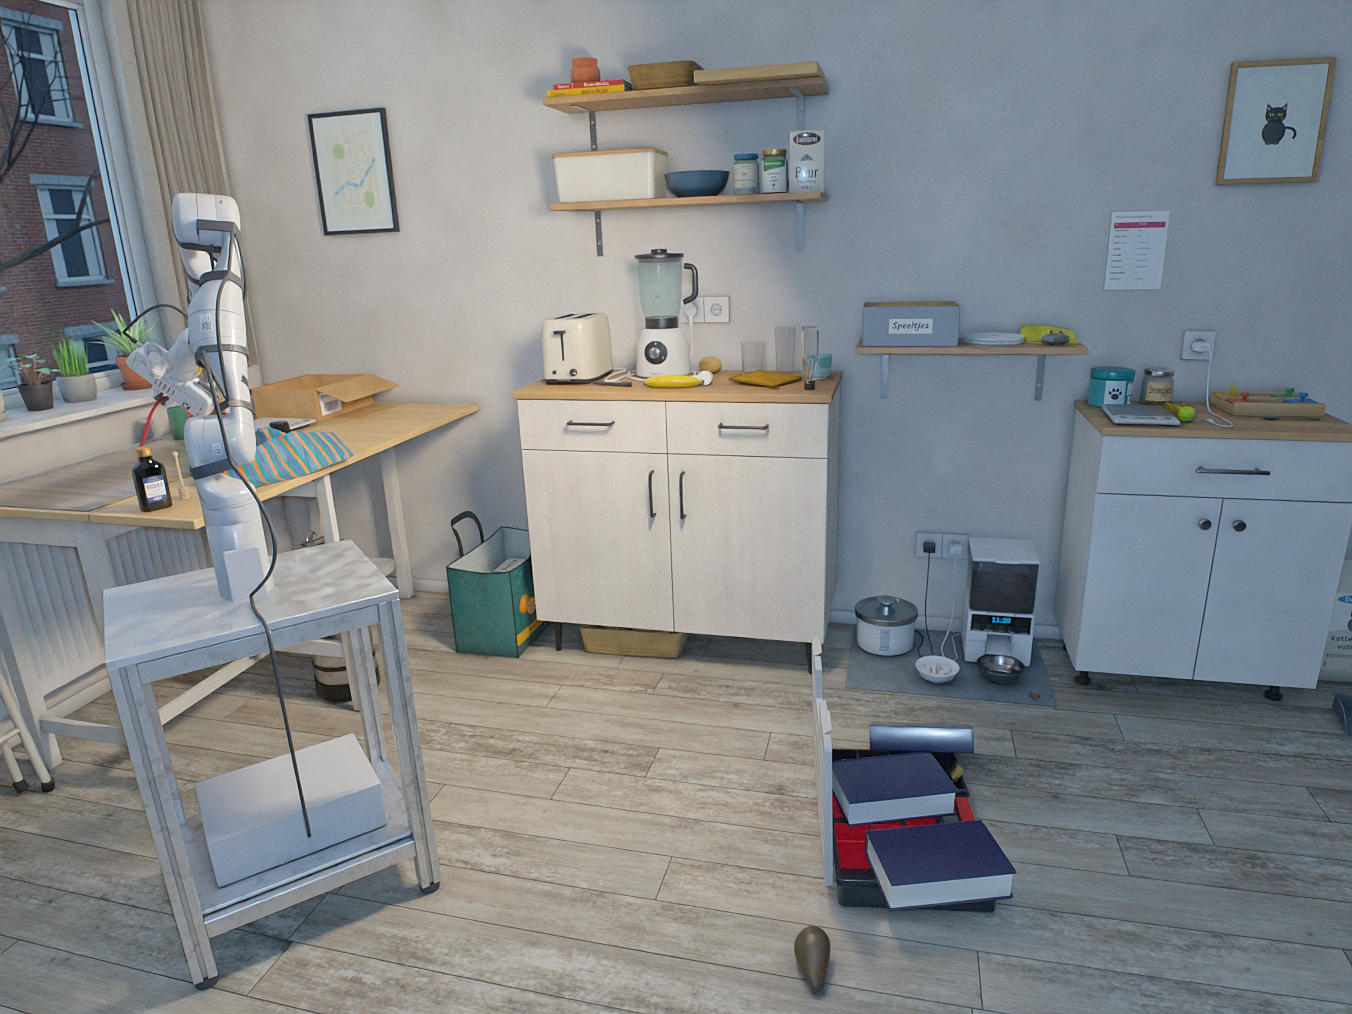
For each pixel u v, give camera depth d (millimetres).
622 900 1699
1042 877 1716
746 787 2039
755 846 1839
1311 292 2263
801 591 2427
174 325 2687
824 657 2656
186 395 1913
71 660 2339
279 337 3106
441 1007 1466
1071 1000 1434
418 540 3220
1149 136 2251
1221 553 2152
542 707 2423
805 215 2530
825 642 2753
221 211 1513
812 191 2379
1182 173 2257
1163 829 1837
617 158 2438
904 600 2731
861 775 1854
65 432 2419
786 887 1718
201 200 1502
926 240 2468
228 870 1552
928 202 2436
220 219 1513
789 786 2037
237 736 2320
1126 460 2143
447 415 2779
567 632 2886
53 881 1785
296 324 3072
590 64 2431
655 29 2477
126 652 1331
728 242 2609
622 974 1524
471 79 2652
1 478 2244
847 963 1530
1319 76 2108
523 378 2914
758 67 2207
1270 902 1622
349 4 2675
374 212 2855
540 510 2557
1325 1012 1384
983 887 1557
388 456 3037
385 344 3006
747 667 2611
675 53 2483
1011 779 2030
